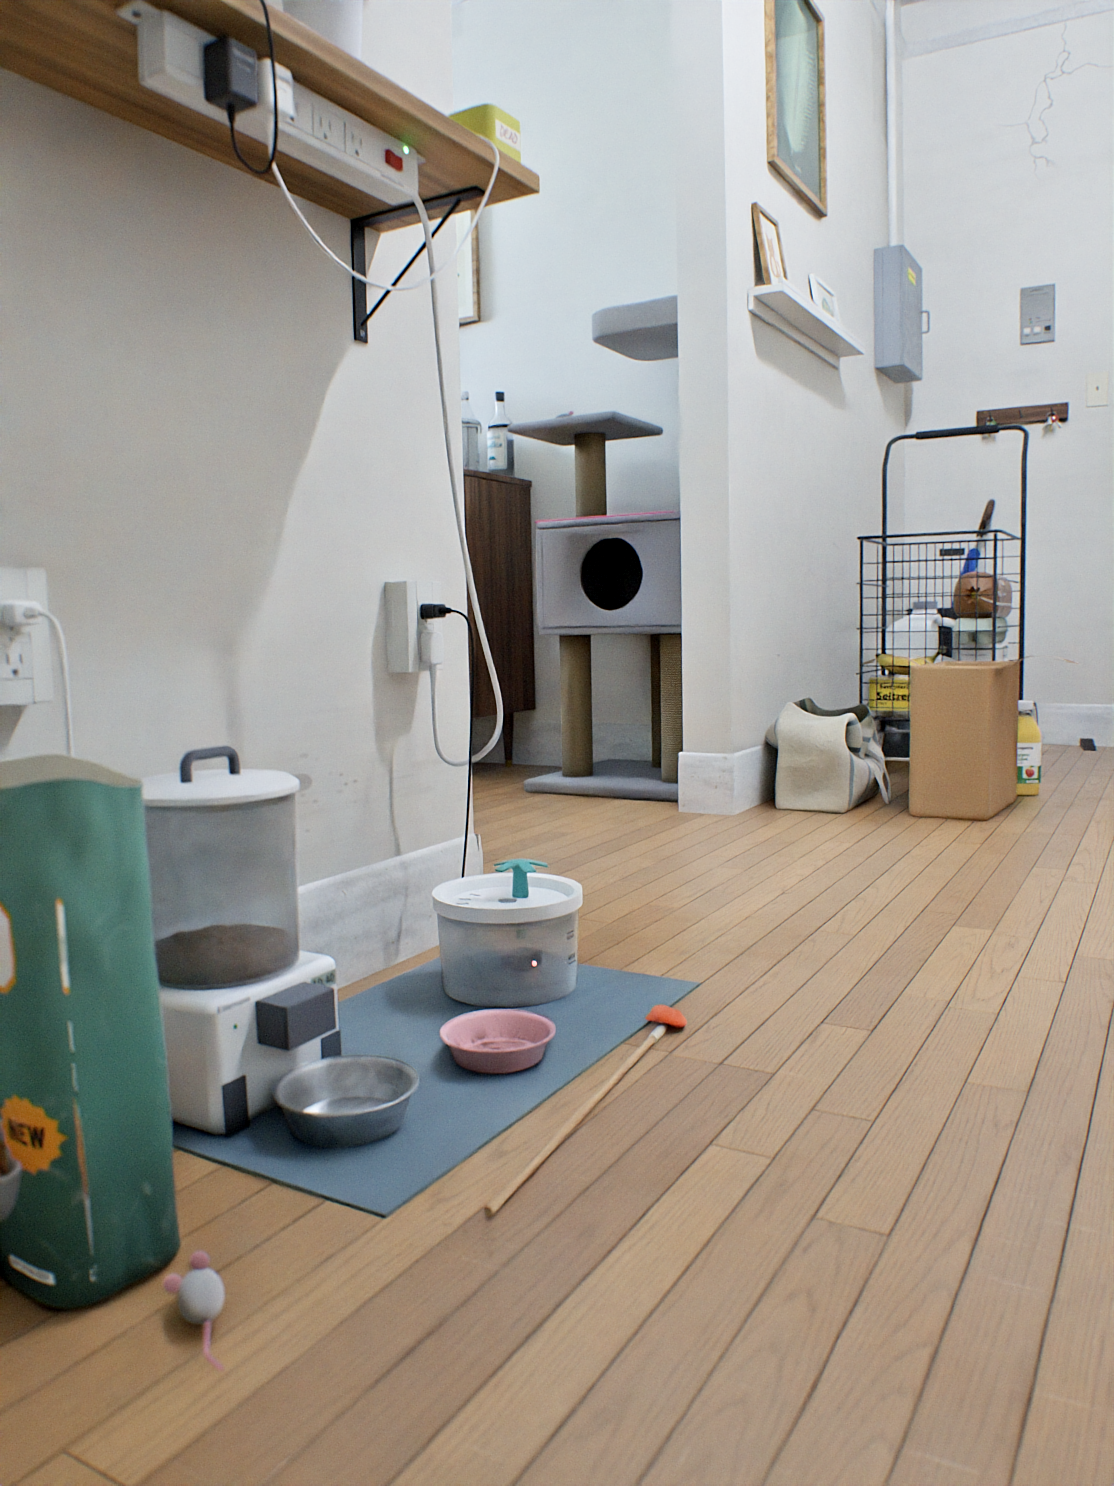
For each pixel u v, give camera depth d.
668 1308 0.712
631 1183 0.878
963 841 2.186
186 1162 0.925
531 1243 0.794
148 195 1.087
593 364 3.297
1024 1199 0.831
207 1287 0.700
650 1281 0.743
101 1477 0.567
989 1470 0.559
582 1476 0.567
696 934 1.583
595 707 3.418
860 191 3.345
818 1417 0.605
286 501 1.276
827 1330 0.683
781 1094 1.037
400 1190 0.868
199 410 1.158
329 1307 0.720
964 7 3.659
